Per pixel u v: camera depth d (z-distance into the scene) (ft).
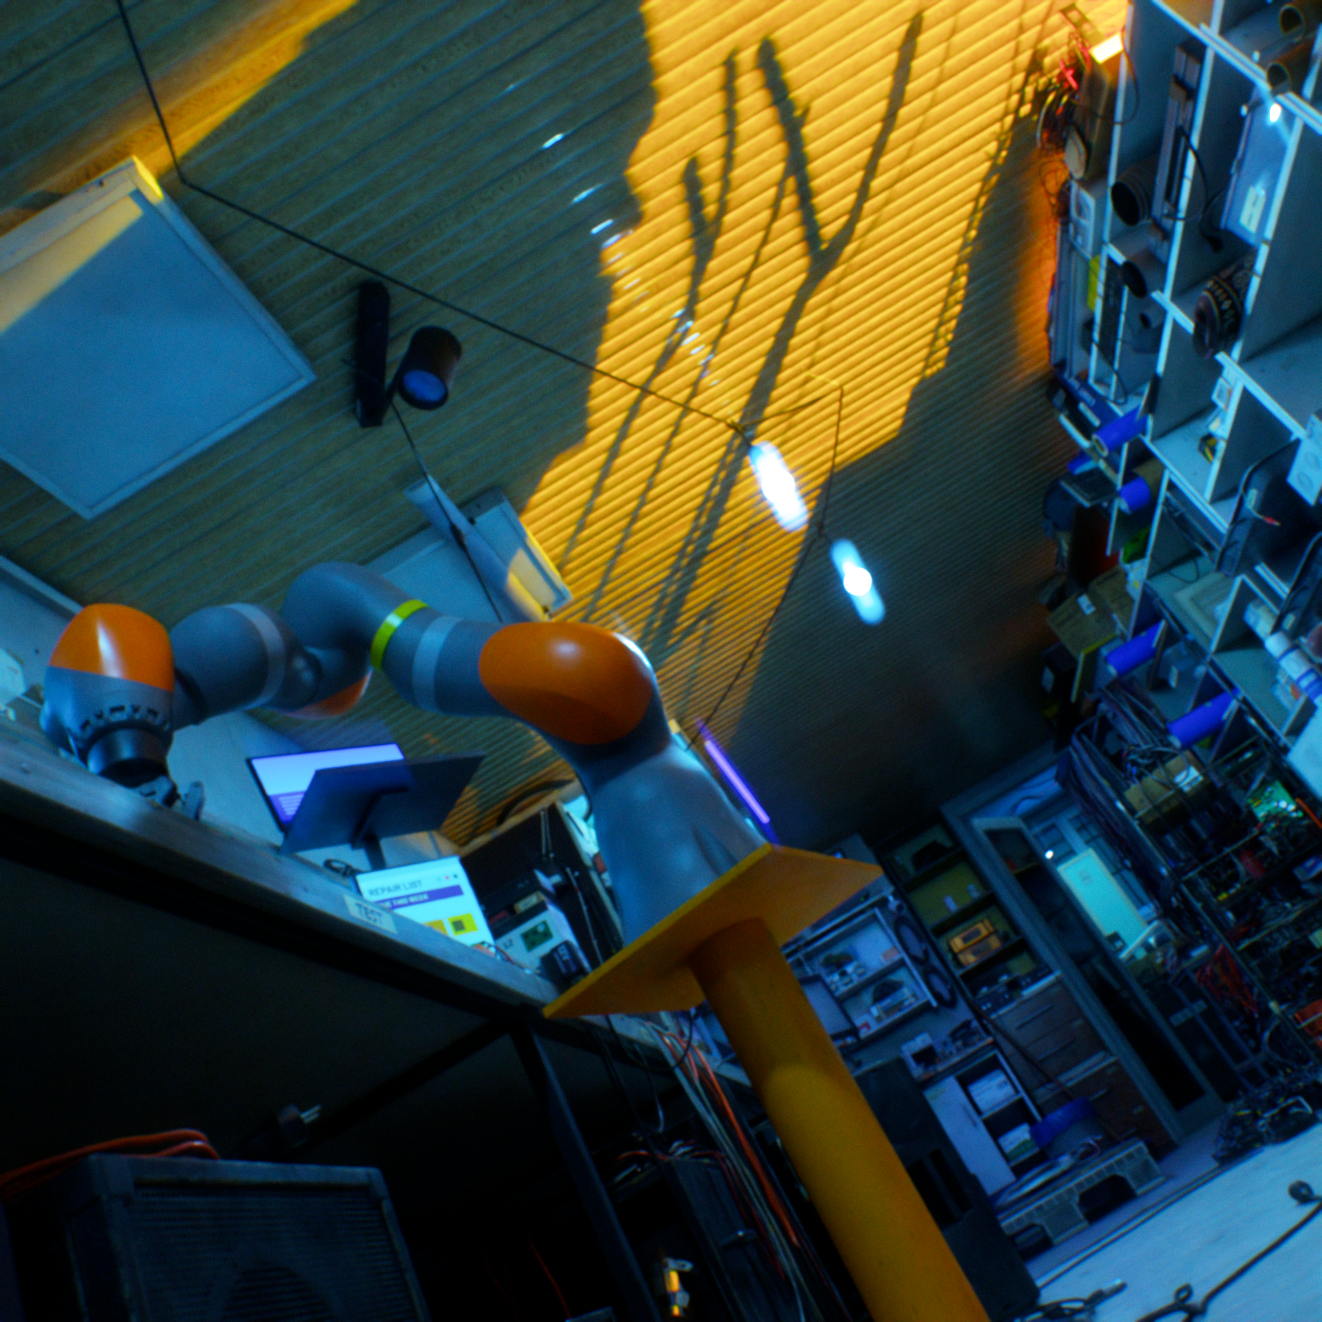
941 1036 22.157
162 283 7.460
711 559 13.362
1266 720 13.936
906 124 9.573
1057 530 15.405
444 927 7.597
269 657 4.909
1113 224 10.290
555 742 5.040
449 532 10.478
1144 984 28.119
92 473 8.345
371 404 9.044
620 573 12.730
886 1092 9.731
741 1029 4.351
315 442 9.320
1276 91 7.250
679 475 11.859
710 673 15.552
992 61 9.450
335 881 8.598
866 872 4.797
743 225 9.617
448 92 7.542
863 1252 3.958
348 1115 5.751
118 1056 4.144
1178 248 9.518
